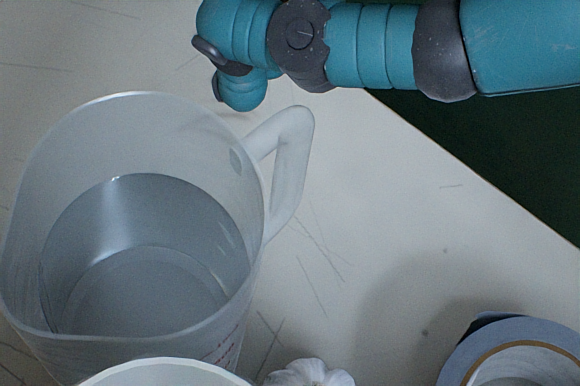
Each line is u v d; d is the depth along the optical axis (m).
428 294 0.842
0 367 0.791
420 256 0.850
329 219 0.850
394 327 0.832
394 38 0.340
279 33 0.348
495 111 1.075
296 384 0.765
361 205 0.856
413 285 0.843
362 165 0.866
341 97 0.880
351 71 0.345
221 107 0.866
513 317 0.801
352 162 0.866
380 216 0.856
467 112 1.098
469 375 0.779
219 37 0.354
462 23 0.334
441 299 0.842
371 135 0.874
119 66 0.867
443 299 0.842
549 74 0.333
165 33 0.879
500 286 0.850
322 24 0.346
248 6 0.352
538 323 0.796
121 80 0.863
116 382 0.594
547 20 0.326
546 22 0.326
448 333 0.835
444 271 0.849
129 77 0.865
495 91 0.341
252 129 0.864
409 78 0.343
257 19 0.350
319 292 0.833
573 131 1.033
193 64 0.874
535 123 1.054
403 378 0.821
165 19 0.882
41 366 0.794
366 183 0.862
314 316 0.827
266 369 0.812
